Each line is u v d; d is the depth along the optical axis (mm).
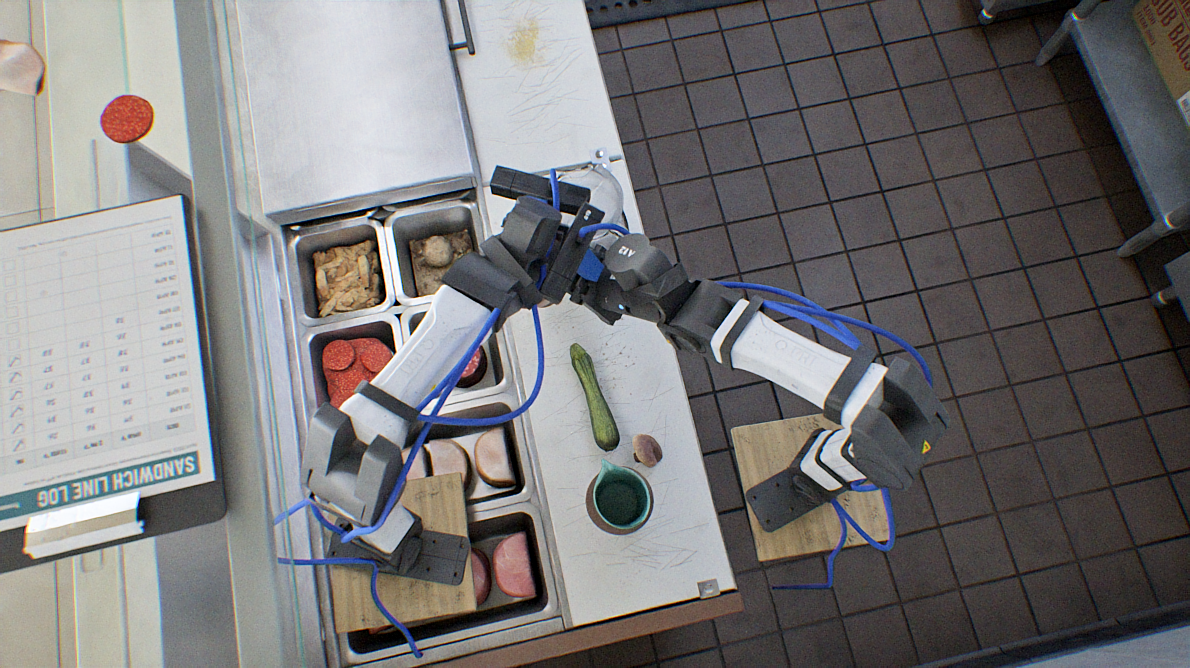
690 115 2490
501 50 1484
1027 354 2289
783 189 2424
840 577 2120
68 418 740
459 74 1473
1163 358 2288
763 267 2356
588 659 2062
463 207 1436
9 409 742
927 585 2117
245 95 1473
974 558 2136
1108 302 2333
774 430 1279
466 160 1383
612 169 1420
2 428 737
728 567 1238
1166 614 2083
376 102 1412
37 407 743
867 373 848
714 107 2499
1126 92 2268
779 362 885
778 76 2530
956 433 2226
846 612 2097
